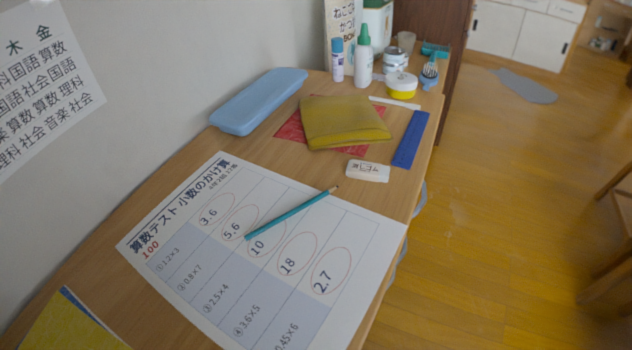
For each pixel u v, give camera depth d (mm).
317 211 322
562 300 795
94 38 257
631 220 963
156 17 320
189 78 413
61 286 262
